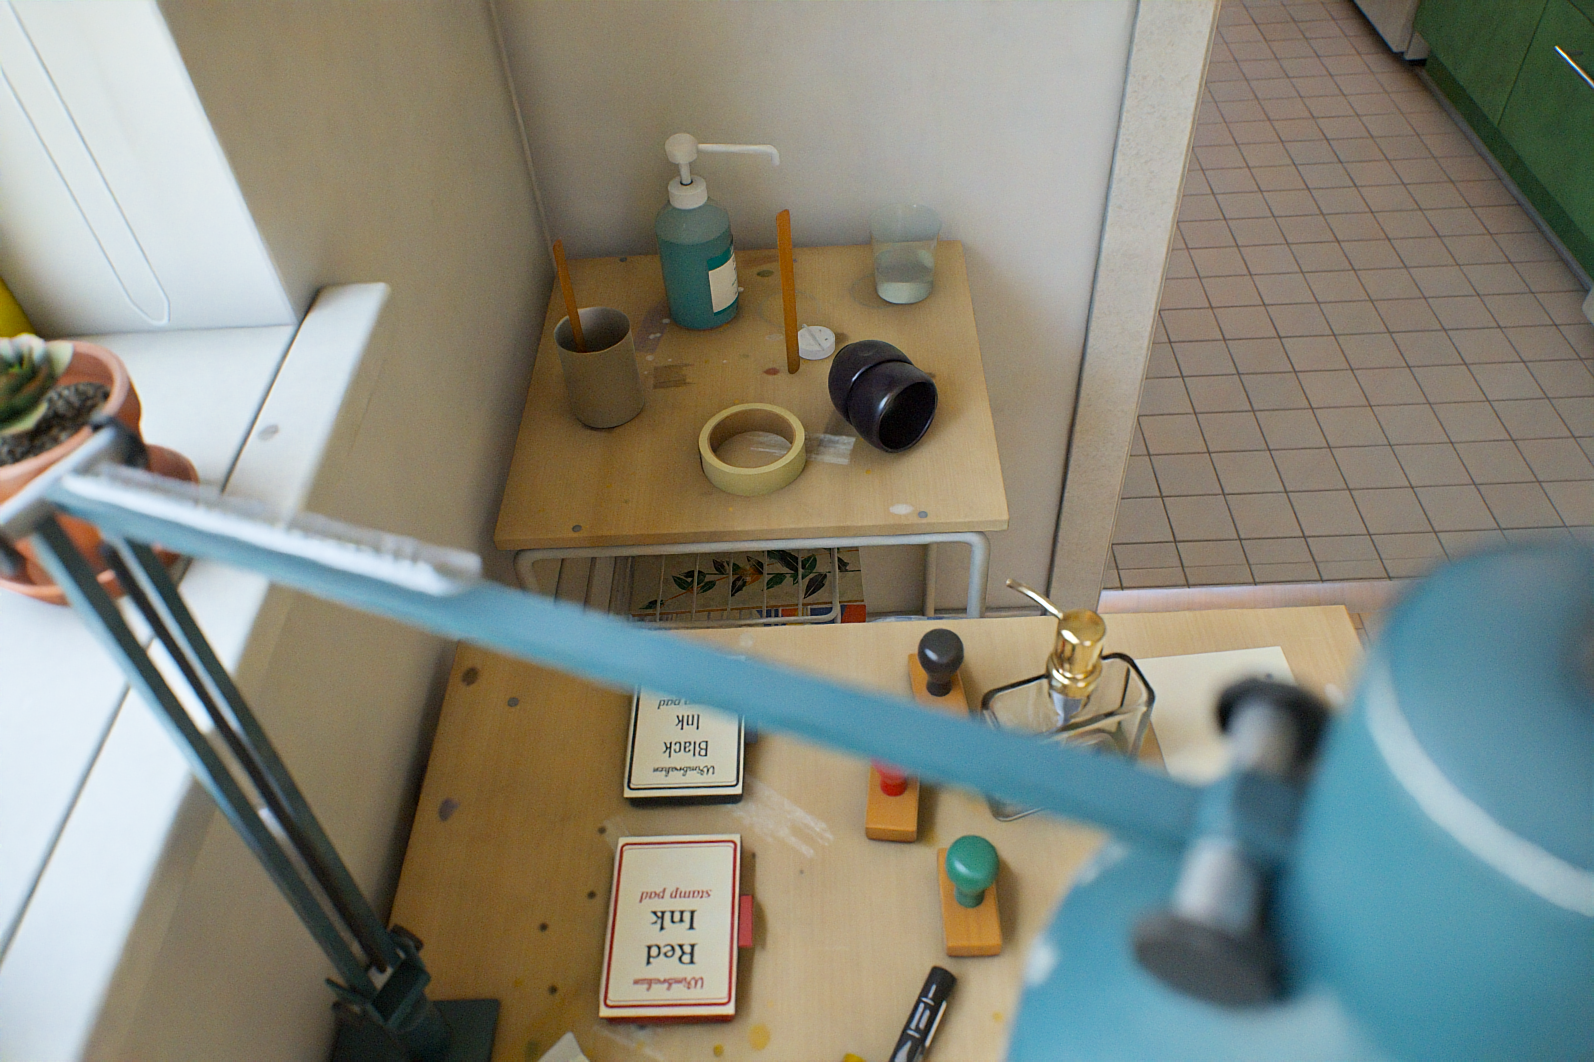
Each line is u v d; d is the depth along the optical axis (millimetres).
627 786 765
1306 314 2301
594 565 1140
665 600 1228
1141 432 2101
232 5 612
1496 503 1934
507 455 1086
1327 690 804
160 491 297
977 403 1057
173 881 450
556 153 1196
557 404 1090
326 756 687
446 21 959
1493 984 127
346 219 746
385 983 608
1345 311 2300
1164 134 1166
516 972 701
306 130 693
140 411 514
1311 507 1951
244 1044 583
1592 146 2187
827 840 749
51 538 327
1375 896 138
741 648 858
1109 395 1409
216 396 630
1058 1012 207
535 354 1201
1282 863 166
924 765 196
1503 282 2334
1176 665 824
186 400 629
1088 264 1292
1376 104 2837
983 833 746
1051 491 1545
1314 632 838
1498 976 126
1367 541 1894
